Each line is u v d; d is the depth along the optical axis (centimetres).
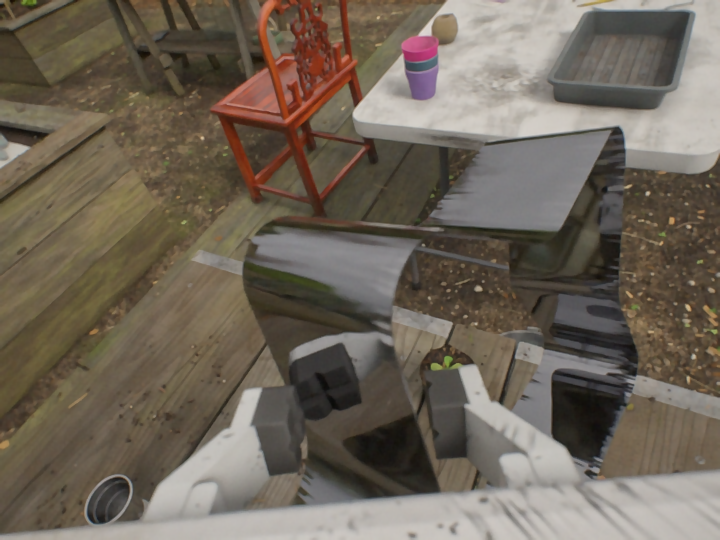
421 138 104.4
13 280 152.2
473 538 7.1
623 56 106.4
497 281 161.9
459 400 11.2
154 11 475.7
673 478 7.7
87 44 394.7
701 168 82.6
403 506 7.8
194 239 208.9
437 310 158.2
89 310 178.8
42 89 376.9
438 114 104.5
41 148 155.2
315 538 7.4
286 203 214.3
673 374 129.0
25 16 354.6
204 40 298.9
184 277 73.3
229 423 54.5
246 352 61.1
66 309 170.5
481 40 126.5
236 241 202.1
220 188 232.8
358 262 9.2
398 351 57.0
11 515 51.6
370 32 337.6
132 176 182.2
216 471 10.4
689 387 125.9
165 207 229.6
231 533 7.7
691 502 7.2
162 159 263.0
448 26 124.4
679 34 107.2
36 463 55.4
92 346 175.2
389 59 300.8
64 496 52.0
